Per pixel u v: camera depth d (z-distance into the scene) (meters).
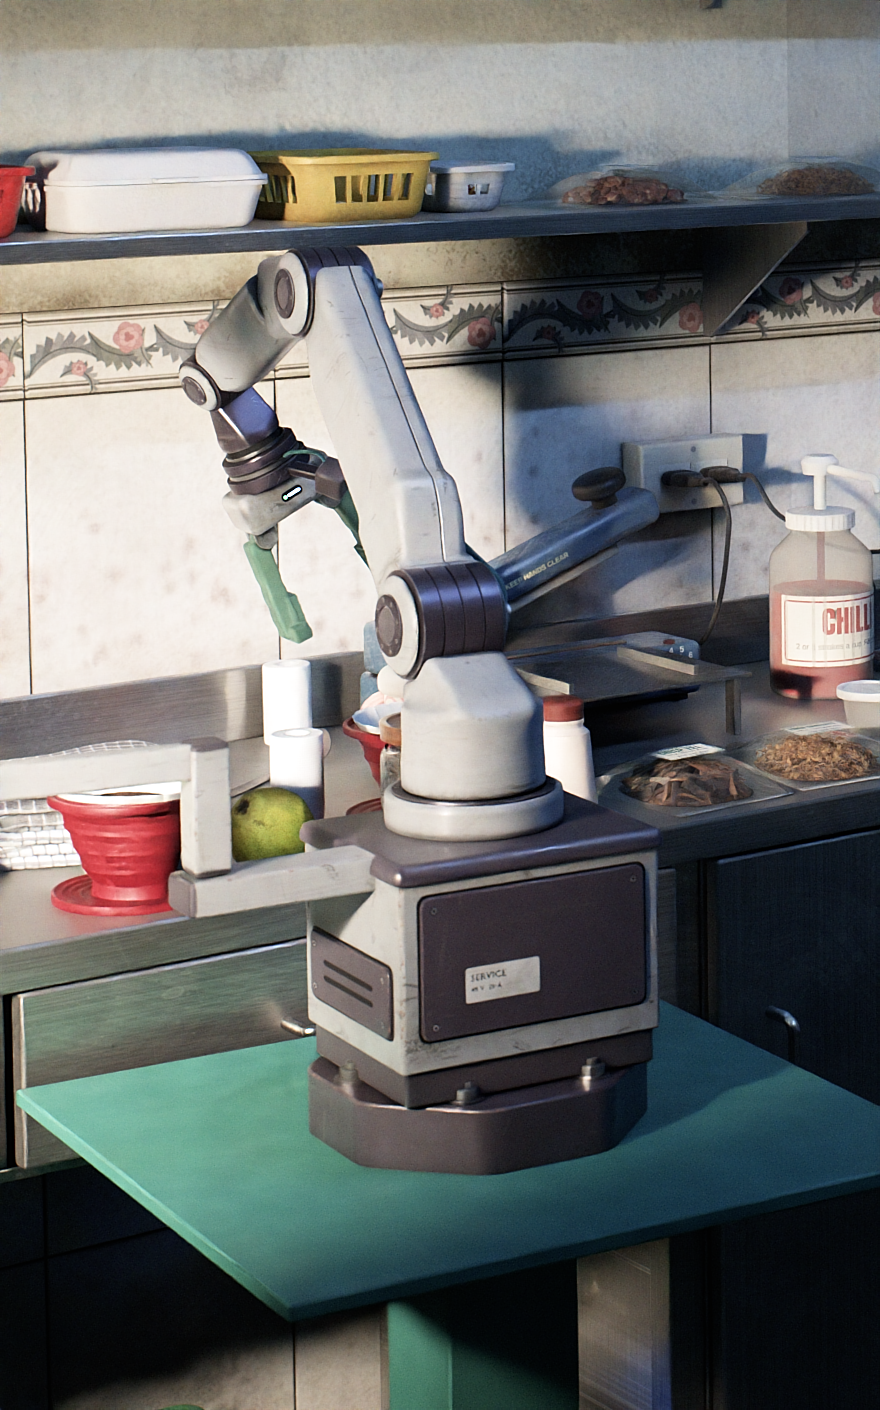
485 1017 2.286
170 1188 2.254
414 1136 2.281
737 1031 2.896
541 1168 2.287
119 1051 2.544
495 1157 2.274
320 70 3.221
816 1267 2.962
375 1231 2.171
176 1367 3.197
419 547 2.405
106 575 3.112
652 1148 2.326
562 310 3.397
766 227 3.408
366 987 2.293
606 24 3.416
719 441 3.481
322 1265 2.113
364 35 3.248
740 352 3.539
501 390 3.363
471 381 3.341
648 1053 2.364
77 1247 3.128
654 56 3.454
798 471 3.592
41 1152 2.510
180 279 3.143
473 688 2.340
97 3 3.079
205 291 3.159
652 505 3.344
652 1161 2.299
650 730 3.219
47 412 3.069
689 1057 2.527
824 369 3.607
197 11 3.140
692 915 2.890
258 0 3.178
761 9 3.533
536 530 3.395
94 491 3.101
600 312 3.425
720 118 3.508
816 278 3.590
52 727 3.071
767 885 2.908
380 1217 2.197
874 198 3.355
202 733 3.163
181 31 3.131
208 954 2.585
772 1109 2.406
